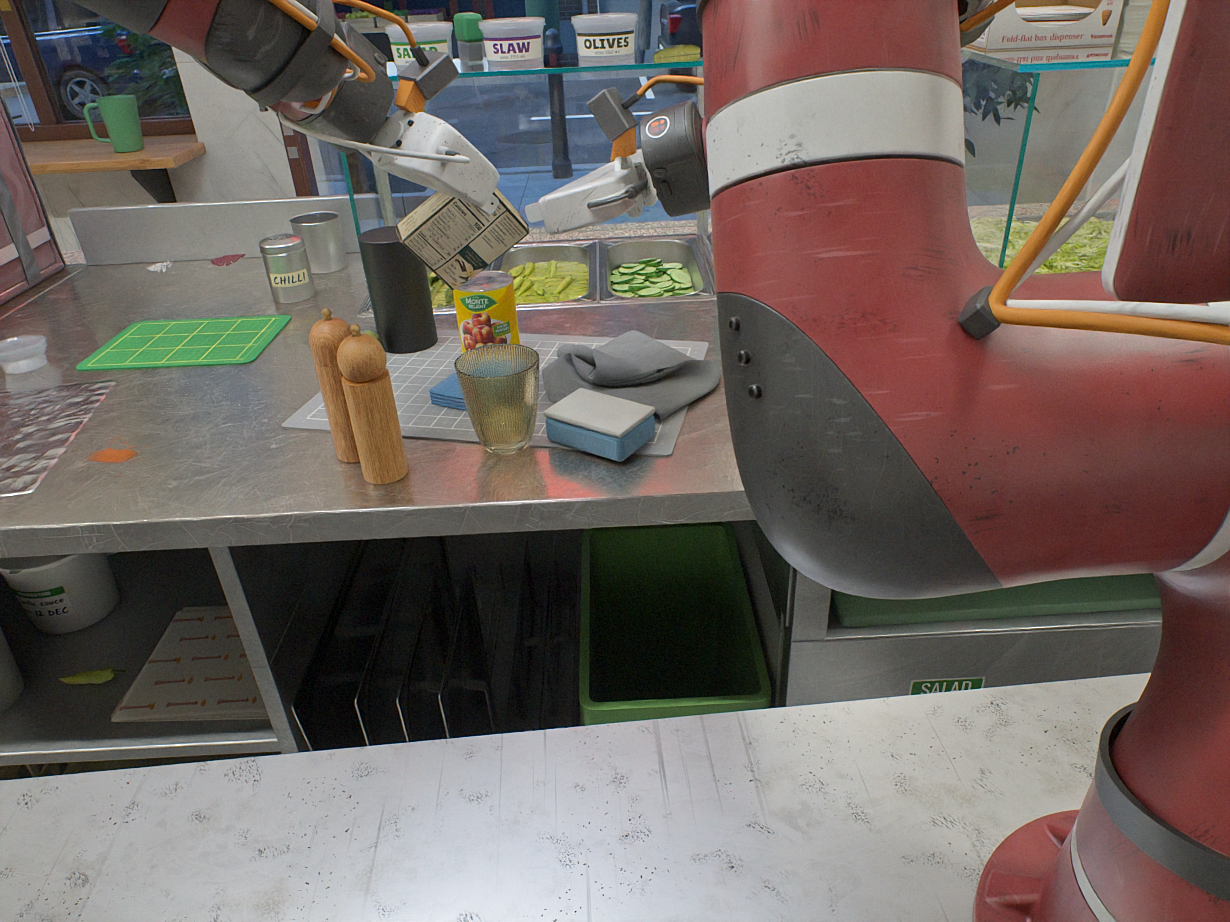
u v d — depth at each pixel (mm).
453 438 928
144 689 1064
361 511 819
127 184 3135
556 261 1554
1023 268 308
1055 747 622
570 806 596
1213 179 264
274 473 884
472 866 560
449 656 1044
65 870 569
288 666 987
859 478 326
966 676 972
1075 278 353
